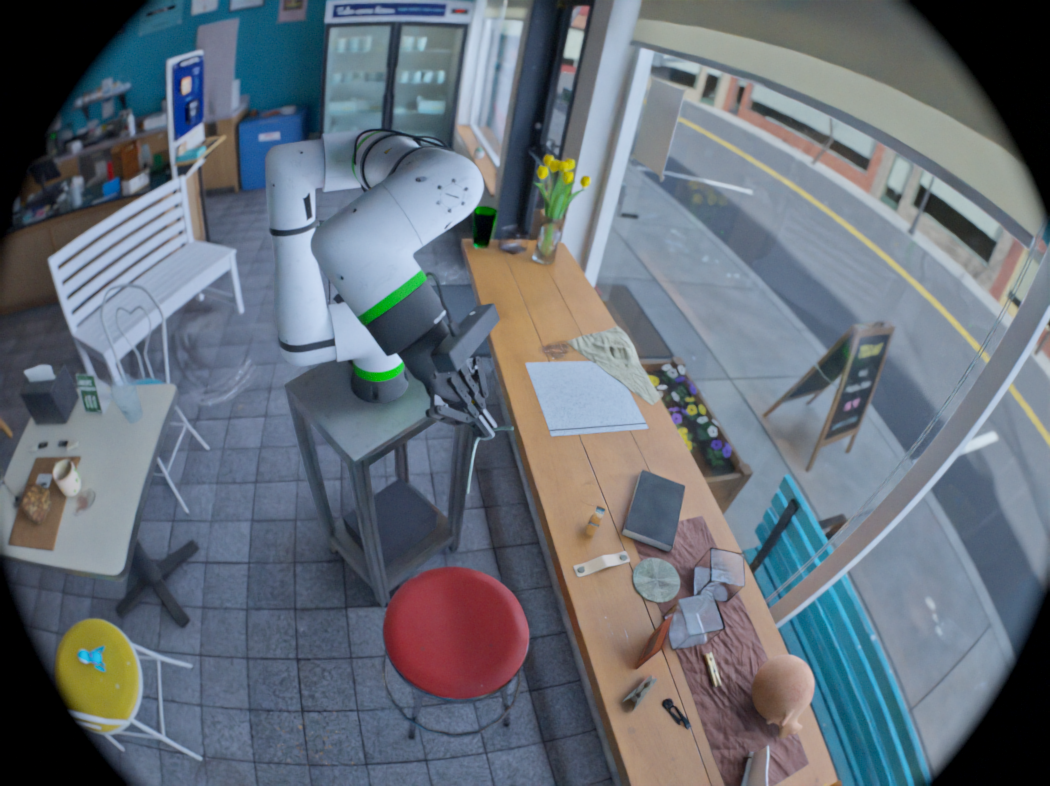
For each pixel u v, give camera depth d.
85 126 3.192
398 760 1.278
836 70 0.684
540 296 1.623
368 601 1.696
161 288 2.140
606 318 1.593
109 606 1.324
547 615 1.786
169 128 2.180
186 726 1.125
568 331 1.502
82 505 0.914
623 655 0.809
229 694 1.279
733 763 0.652
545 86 2.532
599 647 0.816
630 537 1.000
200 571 1.589
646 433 1.237
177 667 1.275
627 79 1.595
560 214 1.687
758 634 0.860
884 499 0.772
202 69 2.369
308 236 0.906
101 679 0.809
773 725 0.708
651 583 0.924
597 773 1.339
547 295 1.635
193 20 3.009
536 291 1.642
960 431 0.597
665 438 1.235
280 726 1.257
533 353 1.395
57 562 0.772
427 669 0.974
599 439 1.196
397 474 1.913
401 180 0.545
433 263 3.524
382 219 0.542
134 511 0.965
